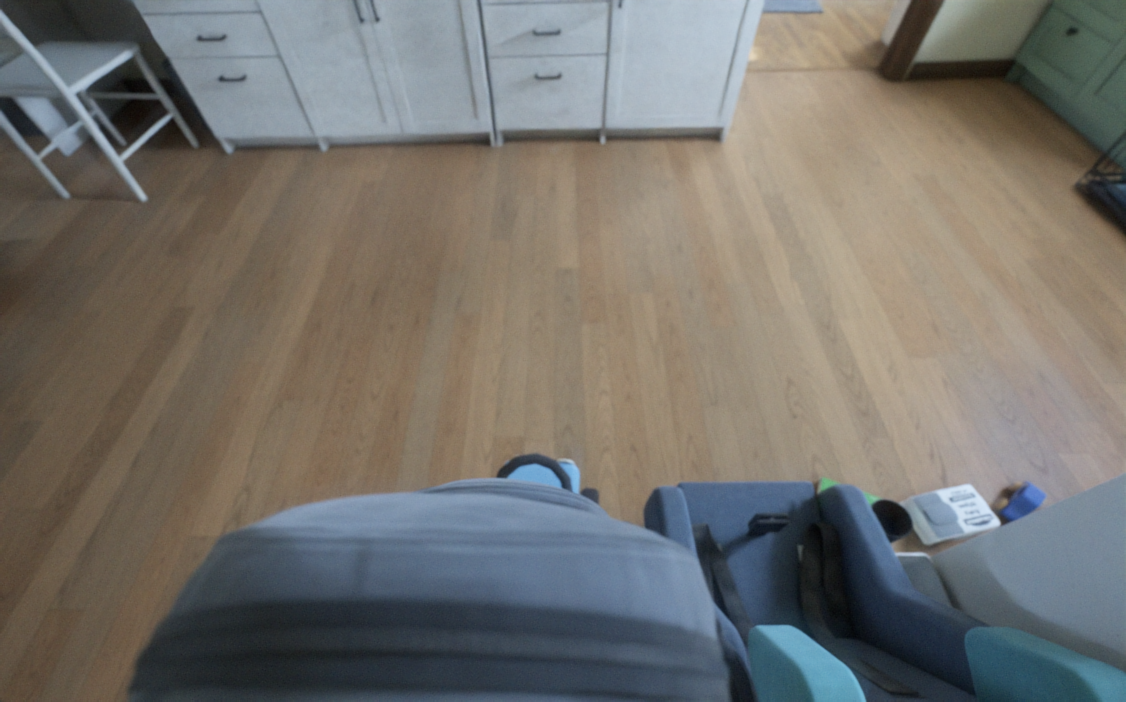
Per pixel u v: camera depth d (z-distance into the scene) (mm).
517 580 182
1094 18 2089
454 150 2270
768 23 3070
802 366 1495
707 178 2089
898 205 1951
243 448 1375
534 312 1655
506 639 162
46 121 2234
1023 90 2476
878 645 860
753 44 2889
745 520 1042
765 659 570
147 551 1210
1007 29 2392
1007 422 1362
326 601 167
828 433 1357
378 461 1342
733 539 1023
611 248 1836
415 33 1879
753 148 2220
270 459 1353
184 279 1798
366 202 2049
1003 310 1608
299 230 1950
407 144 2313
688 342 1562
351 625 161
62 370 1557
